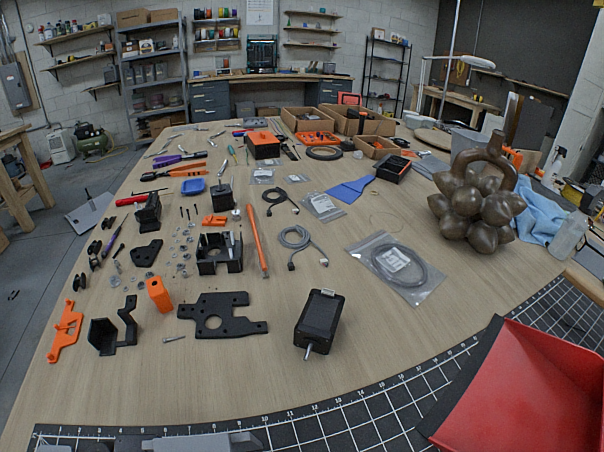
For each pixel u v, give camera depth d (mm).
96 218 1644
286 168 660
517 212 360
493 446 146
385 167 679
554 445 129
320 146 790
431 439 163
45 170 2598
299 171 647
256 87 3423
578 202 601
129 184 576
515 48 2182
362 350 262
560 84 1784
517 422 159
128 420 169
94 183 2199
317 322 249
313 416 197
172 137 892
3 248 1232
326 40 3230
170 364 230
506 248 414
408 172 686
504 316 280
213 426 180
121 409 176
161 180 593
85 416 158
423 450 160
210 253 386
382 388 219
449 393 204
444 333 273
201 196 530
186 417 185
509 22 2110
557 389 175
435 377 223
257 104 3584
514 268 365
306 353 237
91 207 1695
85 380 189
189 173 606
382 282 350
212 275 349
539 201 460
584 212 319
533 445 136
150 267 349
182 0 2363
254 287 336
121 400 183
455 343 259
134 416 174
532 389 184
